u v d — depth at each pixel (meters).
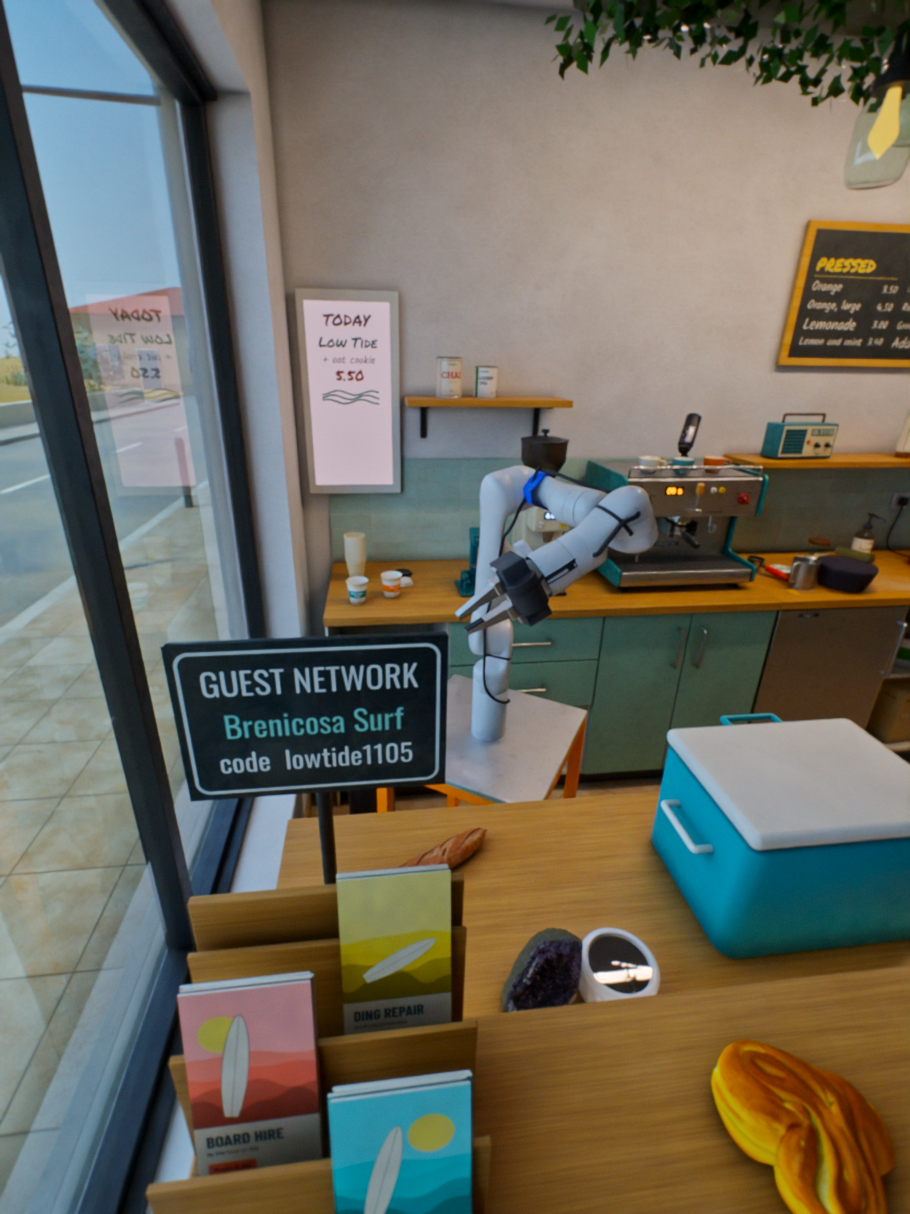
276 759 0.542
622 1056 0.616
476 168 2.072
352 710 0.531
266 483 2.022
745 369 2.467
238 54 1.457
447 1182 0.420
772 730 1.007
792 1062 0.576
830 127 2.156
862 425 2.630
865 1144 0.517
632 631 2.206
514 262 2.203
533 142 2.063
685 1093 0.586
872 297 2.389
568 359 2.364
